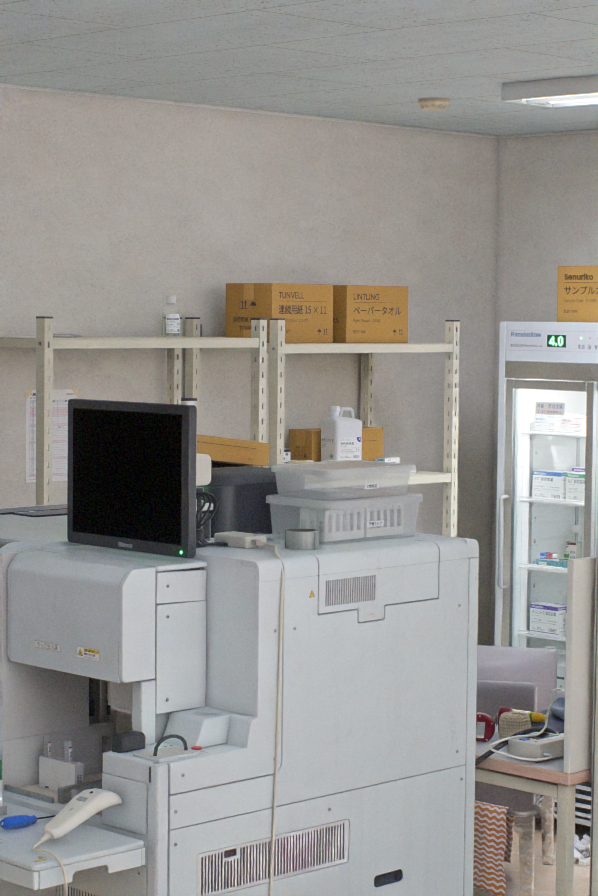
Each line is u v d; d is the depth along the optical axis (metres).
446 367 7.417
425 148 7.927
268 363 7.399
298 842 4.227
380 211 7.768
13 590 4.307
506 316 8.229
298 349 6.846
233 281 7.259
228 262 7.237
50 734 4.427
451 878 4.575
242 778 4.106
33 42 5.522
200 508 4.294
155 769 3.949
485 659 6.866
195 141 7.100
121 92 6.758
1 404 6.580
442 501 8.102
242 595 4.146
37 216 6.641
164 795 3.962
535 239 8.112
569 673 4.640
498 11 4.876
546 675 6.854
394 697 4.410
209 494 4.331
